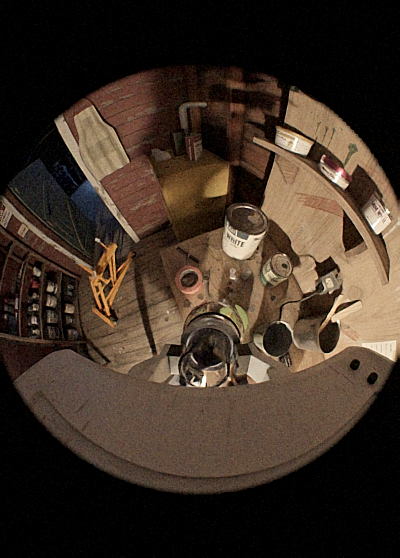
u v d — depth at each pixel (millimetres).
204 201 831
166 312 1409
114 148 522
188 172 578
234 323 104
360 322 180
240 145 478
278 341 407
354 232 164
